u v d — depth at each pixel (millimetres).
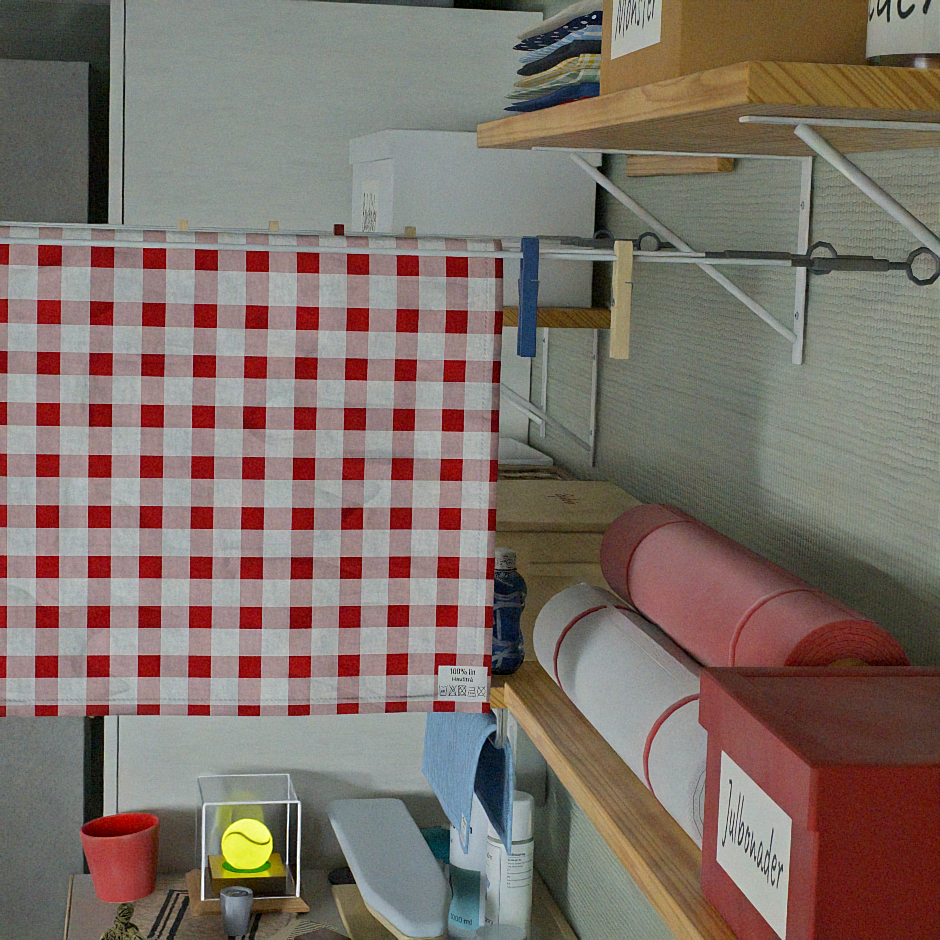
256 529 1436
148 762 2785
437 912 2338
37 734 4119
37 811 4140
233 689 1447
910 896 1020
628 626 1567
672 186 2077
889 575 1468
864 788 1003
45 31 4519
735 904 1148
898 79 952
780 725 1076
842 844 1011
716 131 1245
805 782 1008
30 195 3977
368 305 1429
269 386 1425
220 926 2591
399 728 2837
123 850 2646
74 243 1211
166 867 2808
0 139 3954
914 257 1427
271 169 2706
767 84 942
